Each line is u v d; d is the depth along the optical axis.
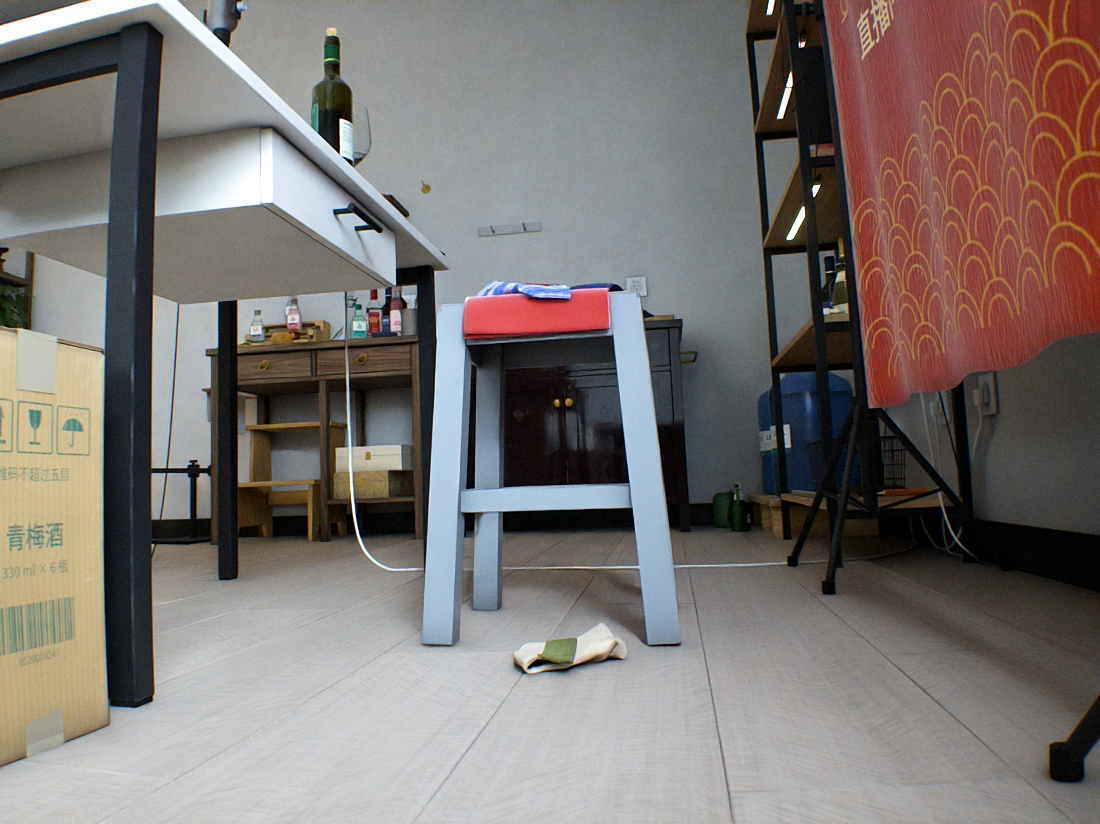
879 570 1.696
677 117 3.546
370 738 0.703
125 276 0.851
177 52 0.955
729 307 3.433
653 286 3.497
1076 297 0.705
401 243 1.780
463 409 1.135
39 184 1.237
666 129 3.550
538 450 3.143
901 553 1.999
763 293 3.414
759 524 3.251
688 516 3.010
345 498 3.237
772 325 2.609
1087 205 0.673
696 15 3.573
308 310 3.767
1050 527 1.413
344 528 3.548
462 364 1.138
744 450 3.369
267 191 1.165
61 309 4.004
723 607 1.318
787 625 1.145
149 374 0.867
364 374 3.235
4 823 0.493
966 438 1.757
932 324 1.179
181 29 0.905
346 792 0.577
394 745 0.682
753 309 3.415
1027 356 0.847
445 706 0.797
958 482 1.768
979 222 0.938
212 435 3.320
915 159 1.180
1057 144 0.702
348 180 1.401
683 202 3.507
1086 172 0.669
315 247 1.385
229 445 2.009
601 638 0.990
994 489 1.690
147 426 0.859
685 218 3.500
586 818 0.519
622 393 1.092
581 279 3.555
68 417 0.723
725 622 1.187
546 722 0.733
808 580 1.596
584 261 3.560
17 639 0.638
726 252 3.456
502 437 1.401
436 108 3.747
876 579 1.564
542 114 3.655
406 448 3.305
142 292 0.862
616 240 3.543
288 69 3.901
